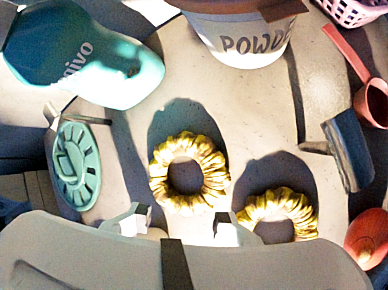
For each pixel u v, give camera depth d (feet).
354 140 0.182
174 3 0.292
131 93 0.694
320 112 0.476
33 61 0.324
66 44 0.347
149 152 0.789
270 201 0.501
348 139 0.188
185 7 0.288
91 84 0.535
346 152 0.190
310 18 0.454
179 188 0.723
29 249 0.171
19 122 1.029
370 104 0.359
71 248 0.202
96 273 0.172
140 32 0.804
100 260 0.195
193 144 0.619
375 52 0.313
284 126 0.541
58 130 1.137
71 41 0.352
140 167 0.811
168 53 0.748
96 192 0.930
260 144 0.582
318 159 0.482
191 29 0.696
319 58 0.462
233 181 0.625
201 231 0.677
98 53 0.448
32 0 0.358
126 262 0.201
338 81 0.432
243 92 0.607
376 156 0.354
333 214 0.438
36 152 1.693
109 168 0.906
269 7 0.221
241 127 0.613
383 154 0.334
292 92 0.523
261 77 0.574
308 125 0.500
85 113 1.009
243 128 0.609
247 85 0.599
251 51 0.441
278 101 0.549
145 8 0.657
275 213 0.548
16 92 0.754
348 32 0.374
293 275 0.168
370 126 0.341
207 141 0.613
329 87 0.453
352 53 0.317
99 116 0.945
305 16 0.464
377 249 0.180
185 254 0.228
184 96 0.713
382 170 0.334
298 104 0.515
